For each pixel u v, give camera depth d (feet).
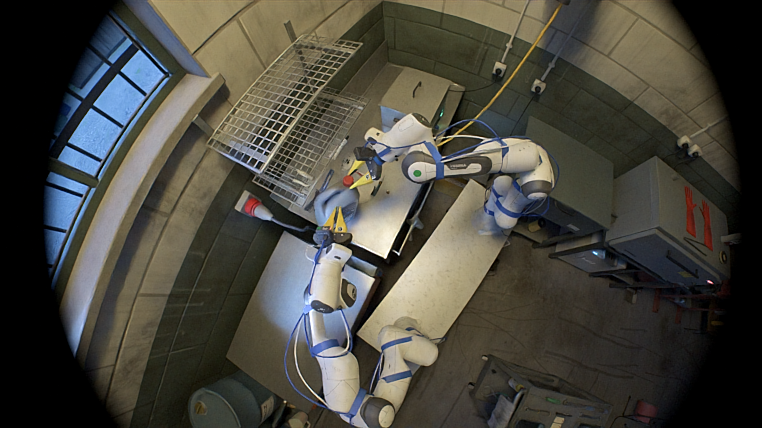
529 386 3.180
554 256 6.090
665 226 2.661
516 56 3.459
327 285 1.995
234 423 2.371
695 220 2.660
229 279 3.093
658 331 5.279
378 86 4.728
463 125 5.968
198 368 2.758
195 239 2.243
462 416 5.105
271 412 3.292
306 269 3.574
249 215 2.936
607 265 4.946
